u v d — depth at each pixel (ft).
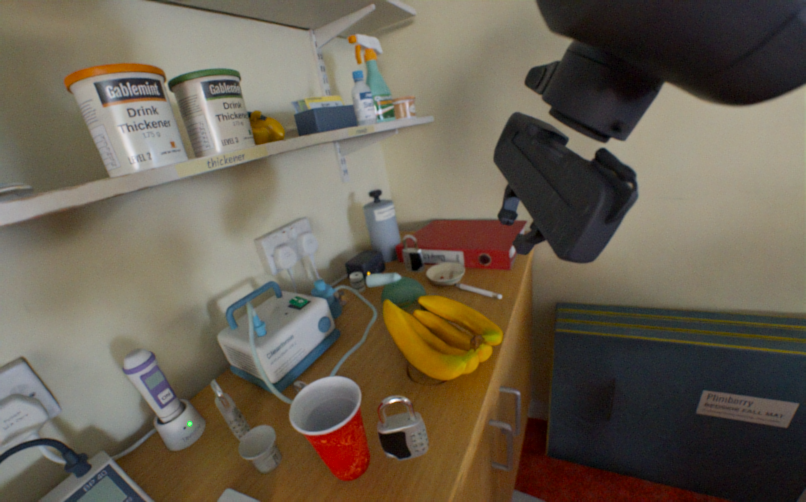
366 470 1.131
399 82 3.158
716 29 0.406
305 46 2.479
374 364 1.716
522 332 2.734
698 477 2.686
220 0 1.644
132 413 1.438
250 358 1.532
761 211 2.176
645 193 2.537
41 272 1.148
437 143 3.251
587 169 0.797
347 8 2.192
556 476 3.291
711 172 2.246
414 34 2.887
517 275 2.331
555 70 0.866
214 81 1.242
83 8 1.220
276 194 2.303
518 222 2.989
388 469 1.121
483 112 2.914
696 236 2.466
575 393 2.971
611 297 3.029
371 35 3.075
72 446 1.215
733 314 2.429
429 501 0.985
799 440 2.134
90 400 1.286
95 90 0.893
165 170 0.972
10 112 1.047
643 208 2.590
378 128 2.132
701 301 2.633
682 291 2.682
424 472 1.087
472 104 2.929
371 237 2.980
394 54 3.056
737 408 2.277
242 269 2.056
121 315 1.416
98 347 1.325
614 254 2.860
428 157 3.360
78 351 1.256
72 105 1.219
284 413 1.467
